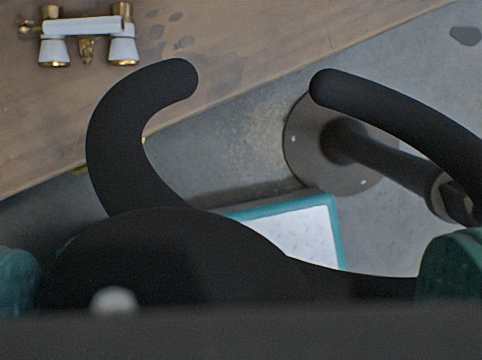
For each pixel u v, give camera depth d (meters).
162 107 0.201
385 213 1.165
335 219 1.024
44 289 0.101
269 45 0.500
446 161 0.199
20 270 0.096
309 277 0.116
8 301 0.092
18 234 1.174
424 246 1.178
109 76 0.505
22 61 0.503
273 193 1.157
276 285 0.105
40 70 0.504
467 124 1.131
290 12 0.495
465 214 0.527
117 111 0.166
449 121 0.206
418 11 0.494
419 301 0.108
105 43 0.500
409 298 0.117
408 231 1.172
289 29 0.497
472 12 1.092
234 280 0.102
